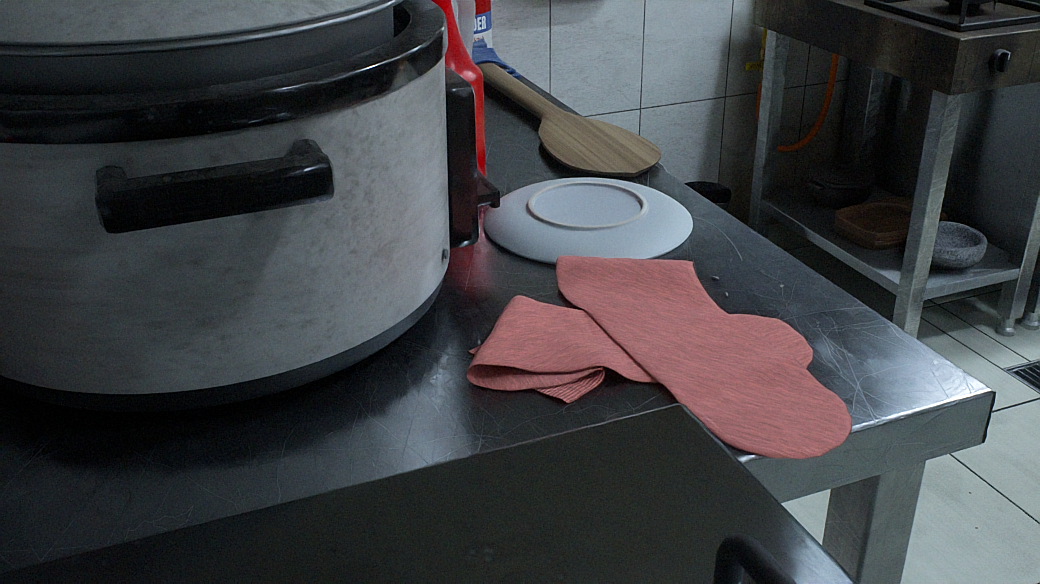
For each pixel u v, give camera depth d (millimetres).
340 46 564
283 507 412
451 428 571
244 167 477
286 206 489
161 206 465
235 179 473
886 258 2271
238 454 552
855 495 646
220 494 522
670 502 410
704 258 762
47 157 492
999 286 2521
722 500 411
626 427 457
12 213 511
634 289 706
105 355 546
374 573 377
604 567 378
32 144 490
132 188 459
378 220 582
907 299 2133
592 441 448
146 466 544
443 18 637
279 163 482
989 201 2355
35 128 483
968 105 2363
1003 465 1883
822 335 657
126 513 510
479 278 738
